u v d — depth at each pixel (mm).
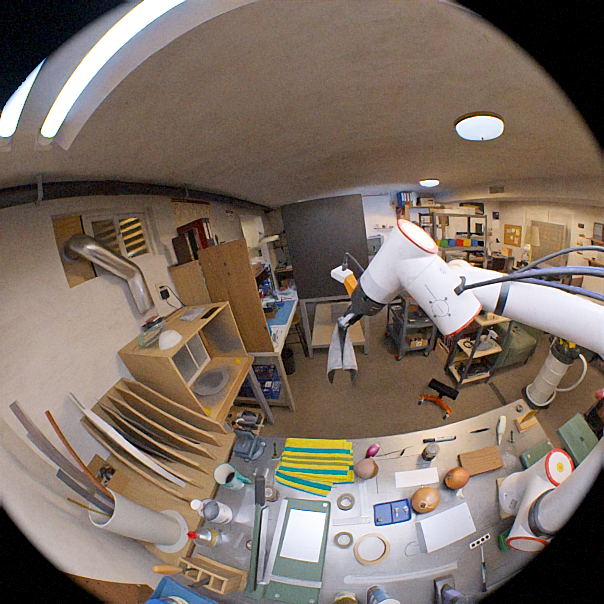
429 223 2950
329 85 364
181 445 566
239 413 1426
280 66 263
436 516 205
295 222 1664
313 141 860
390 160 1206
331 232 1648
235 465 537
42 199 238
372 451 479
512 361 1079
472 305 185
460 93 228
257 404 1805
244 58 209
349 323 435
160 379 712
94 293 633
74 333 509
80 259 576
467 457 326
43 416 263
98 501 130
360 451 519
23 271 259
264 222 3425
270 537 286
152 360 656
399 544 192
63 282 461
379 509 312
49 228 355
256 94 387
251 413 1359
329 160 1225
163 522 245
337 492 401
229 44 149
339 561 193
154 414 632
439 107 368
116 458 491
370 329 2681
